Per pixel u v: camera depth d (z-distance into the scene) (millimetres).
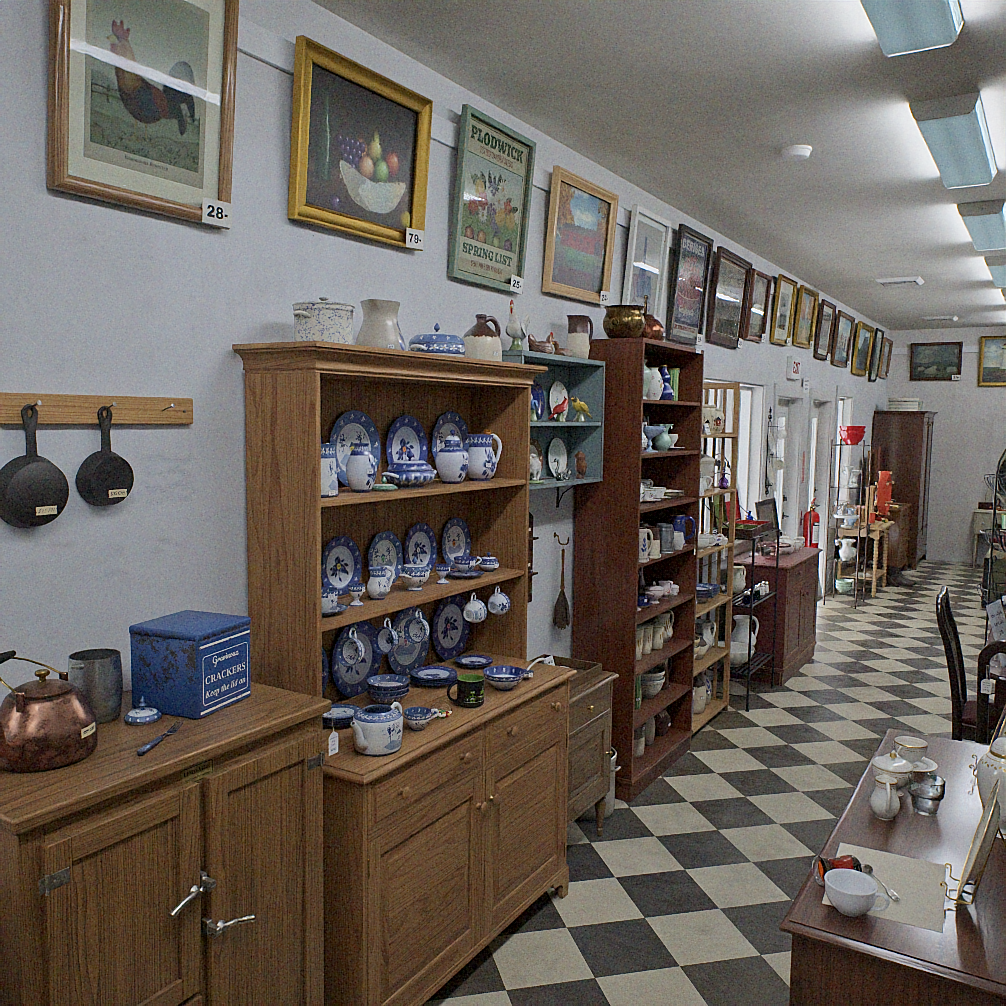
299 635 2533
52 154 2040
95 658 2129
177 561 2438
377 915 2511
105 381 2222
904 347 12280
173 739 1960
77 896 1679
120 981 1771
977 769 2166
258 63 2576
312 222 2743
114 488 2209
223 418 2543
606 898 3510
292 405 2483
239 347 2511
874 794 2237
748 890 3584
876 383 11681
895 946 1690
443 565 3207
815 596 7073
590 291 4429
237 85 2516
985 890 1897
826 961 1749
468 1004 2868
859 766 4888
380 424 3085
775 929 3313
